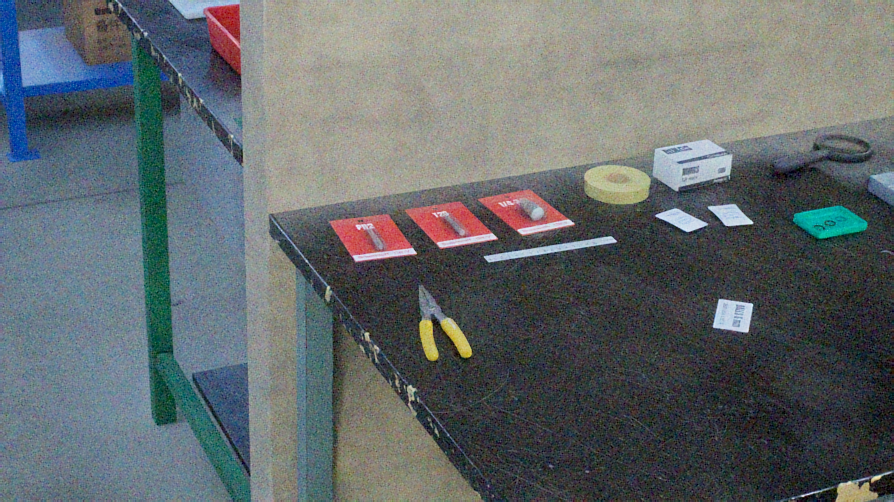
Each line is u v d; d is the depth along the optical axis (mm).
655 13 2271
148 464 3020
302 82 2086
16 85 4149
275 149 2111
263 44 2044
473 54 2176
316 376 2211
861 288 2010
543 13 2194
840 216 2189
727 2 2316
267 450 2327
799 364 1838
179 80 2447
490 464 1637
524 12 2181
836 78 2461
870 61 2476
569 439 1683
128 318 3509
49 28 4677
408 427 2399
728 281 2014
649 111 2339
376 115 2153
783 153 2385
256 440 2373
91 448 3060
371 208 2166
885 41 2471
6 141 4341
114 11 2768
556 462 1645
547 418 1718
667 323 1912
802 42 2404
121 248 3804
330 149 2145
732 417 1733
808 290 2000
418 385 1768
